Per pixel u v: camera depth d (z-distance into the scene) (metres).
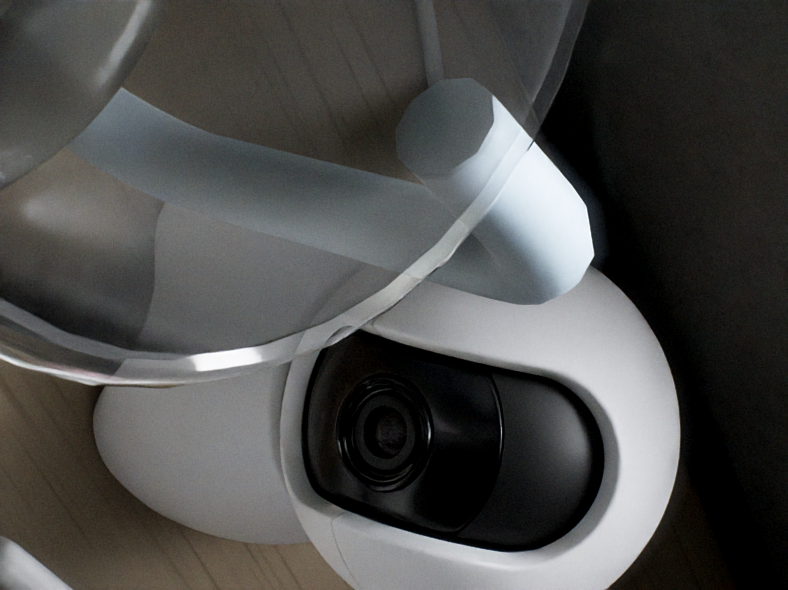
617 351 0.358
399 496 0.355
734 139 0.469
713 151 0.478
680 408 0.572
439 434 0.351
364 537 0.357
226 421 0.389
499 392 0.352
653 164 0.498
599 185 0.522
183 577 0.435
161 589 0.432
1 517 0.400
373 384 0.359
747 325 0.519
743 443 0.562
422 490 0.353
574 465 0.355
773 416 0.541
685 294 0.529
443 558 0.352
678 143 0.485
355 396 0.361
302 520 0.374
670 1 0.450
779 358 0.520
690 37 0.454
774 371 0.526
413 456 0.356
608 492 0.356
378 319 0.358
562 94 0.505
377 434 0.362
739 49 0.445
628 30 0.468
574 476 0.355
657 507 0.367
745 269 0.503
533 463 0.352
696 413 0.568
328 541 0.366
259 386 0.386
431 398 0.353
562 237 0.257
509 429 0.351
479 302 0.354
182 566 0.434
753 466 0.567
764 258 0.494
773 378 0.528
